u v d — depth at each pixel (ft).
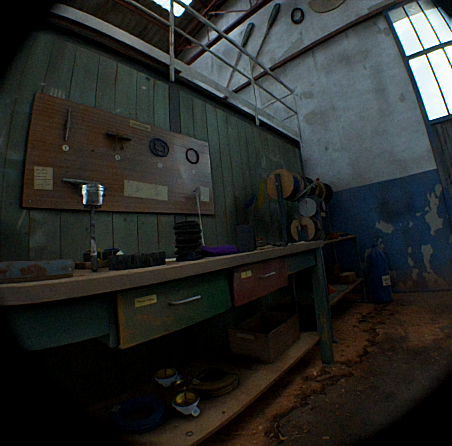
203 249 3.615
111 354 3.779
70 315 1.743
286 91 13.936
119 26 17.576
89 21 4.431
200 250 3.264
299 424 3.250
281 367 4.036
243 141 8.177
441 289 8.560
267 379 3.694
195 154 6.222
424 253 9.100
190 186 5.877
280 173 7.514
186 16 18.532
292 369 4.953
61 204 3.652
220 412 2.941
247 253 3.412
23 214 3.237
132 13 16.811
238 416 3.542
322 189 9.299
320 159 12.329
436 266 8.771
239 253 3.570
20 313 1.465
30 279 1.654
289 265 4.483
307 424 3.221
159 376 3.773
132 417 2.817
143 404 3.085
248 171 8.051
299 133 11.960
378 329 6.389
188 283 2.622
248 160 8.182
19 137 3.337
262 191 8.467
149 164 5.111
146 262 2.572
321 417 3.333
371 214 10.583
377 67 10.691
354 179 11.173
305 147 12.921
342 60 11.830
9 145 3.203
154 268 2.293
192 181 5.959
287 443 2.856
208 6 18.014
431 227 9.013
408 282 9.380
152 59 21.233
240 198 7.424
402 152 9.899
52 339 1.592
